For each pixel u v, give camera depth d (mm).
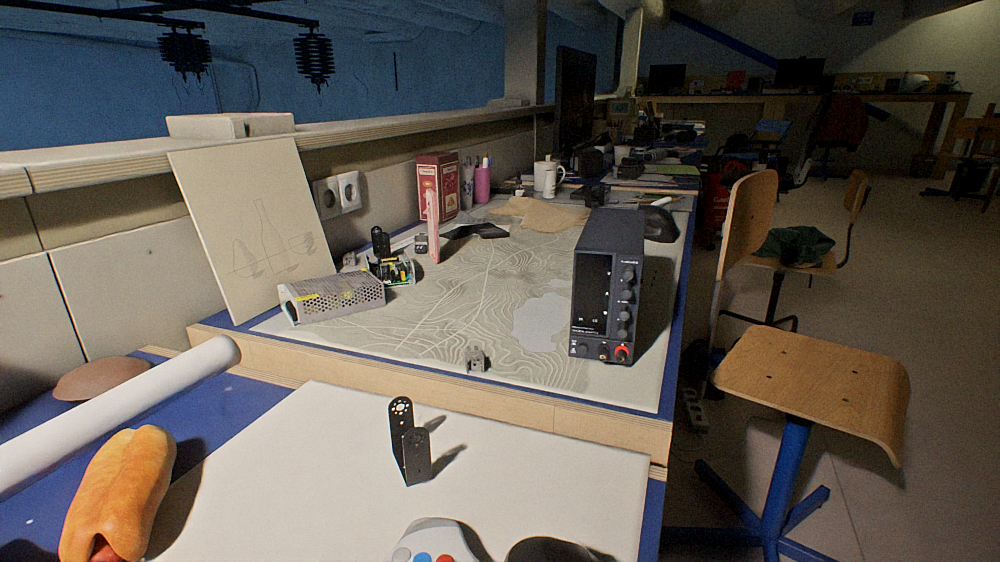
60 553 368
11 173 556
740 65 7311
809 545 1299
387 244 1078
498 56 8542
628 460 498
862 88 6716
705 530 1284
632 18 4981
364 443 526
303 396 609
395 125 1236
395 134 1242
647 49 7680
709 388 1906
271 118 901
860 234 3987
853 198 1991
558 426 592
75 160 612
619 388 617
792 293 2874
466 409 636
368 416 570
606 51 7761
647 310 831
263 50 10234
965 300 2752
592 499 451
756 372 1109
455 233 1276
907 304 2711
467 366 648
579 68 2420
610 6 4789
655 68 7350
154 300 746
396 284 949
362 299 832
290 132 947
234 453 514
